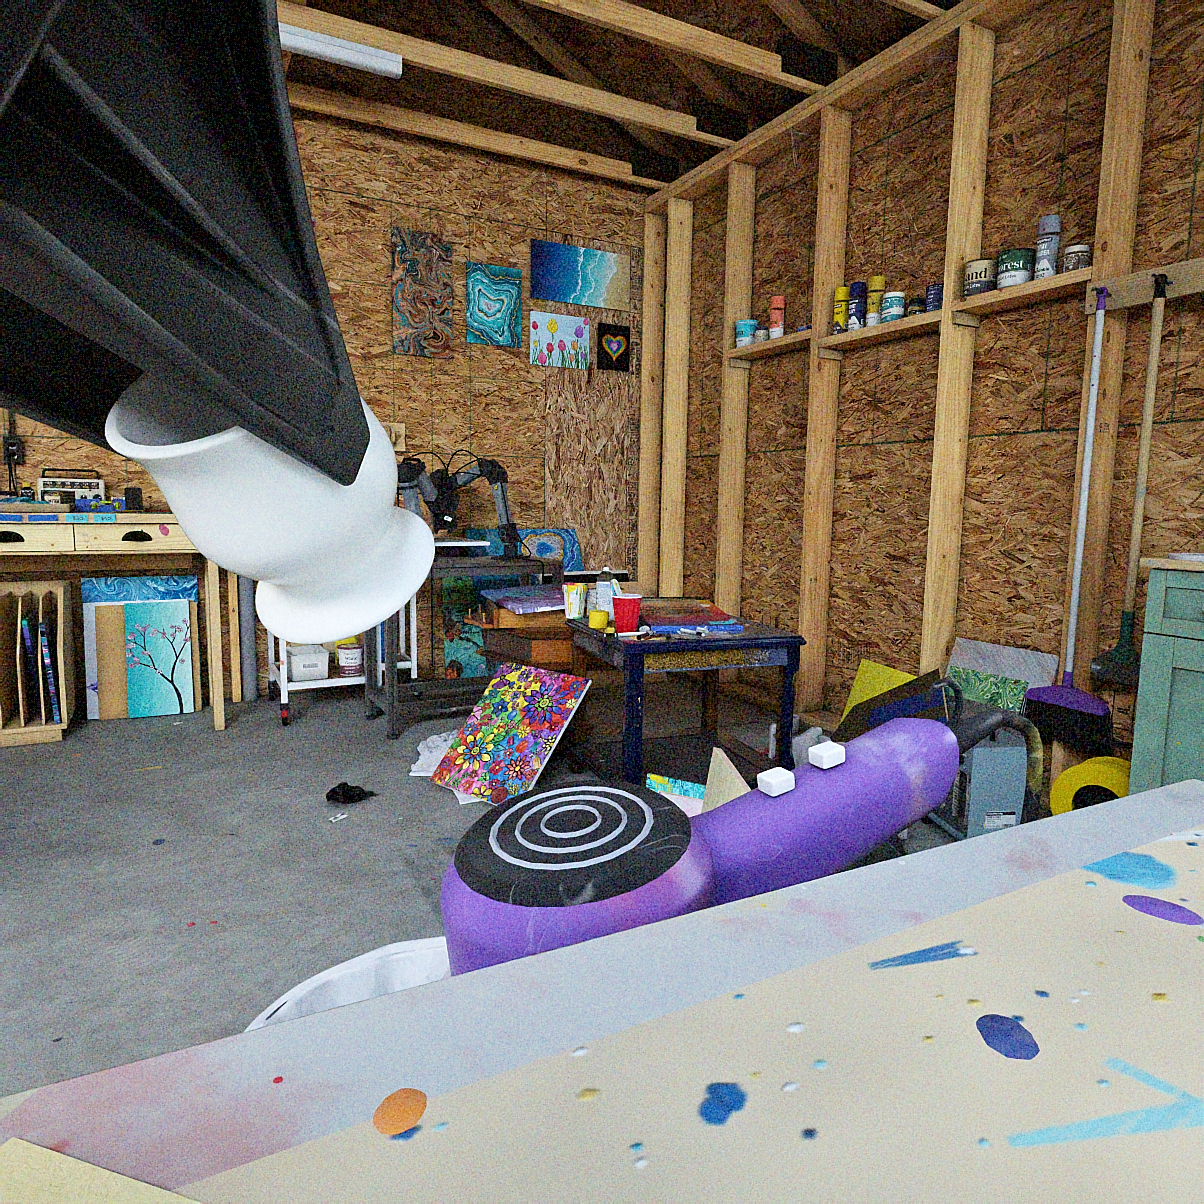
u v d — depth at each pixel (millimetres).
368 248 3988
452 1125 146
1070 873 251
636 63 4019
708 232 4362
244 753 3091
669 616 2711
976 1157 141
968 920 221
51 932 1809
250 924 1856
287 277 147
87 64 119
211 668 3425
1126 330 2493
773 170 3884
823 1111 151
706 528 4493
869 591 3459
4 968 1670
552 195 4398
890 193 3271
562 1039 170
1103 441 2499
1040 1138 145
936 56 2995
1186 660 1865
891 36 3291
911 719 330
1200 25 2284
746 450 4154
